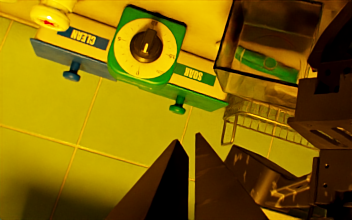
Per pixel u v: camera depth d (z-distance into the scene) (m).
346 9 0.295
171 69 0.505
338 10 0.395
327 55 0.283
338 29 0.286
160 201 0.126
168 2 0.479
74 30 0.583
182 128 0.737
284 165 0.780
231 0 0.434
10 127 0.662
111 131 0.703
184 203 0.143
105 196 0.683
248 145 0.766
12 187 0.648
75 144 0.683
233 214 0.105
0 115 0.659
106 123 0.702
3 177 0.646
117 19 0.574
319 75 0.276
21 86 0.674
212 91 0.619
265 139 0.777
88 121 0.695
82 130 0.691
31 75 0.681
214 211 0.109
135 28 0.502
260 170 0.313
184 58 0.617
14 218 0.642
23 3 0.613
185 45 0.602
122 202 0.124
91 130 0.694
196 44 0.586
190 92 0.607
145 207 0.119
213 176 0.122
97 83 0.709
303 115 0.246
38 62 0.688
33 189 0.655
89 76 0.707
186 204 0.144
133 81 0.506
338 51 0.290
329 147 0.294
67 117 0.686
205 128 0.749
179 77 0.609
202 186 0.120
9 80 0.671
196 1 0.458
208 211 0.109
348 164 0.287
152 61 0.496
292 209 0.771
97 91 0.708
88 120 0.695
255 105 0.753
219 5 0.452
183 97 0.643
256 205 0.105
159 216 0.124
